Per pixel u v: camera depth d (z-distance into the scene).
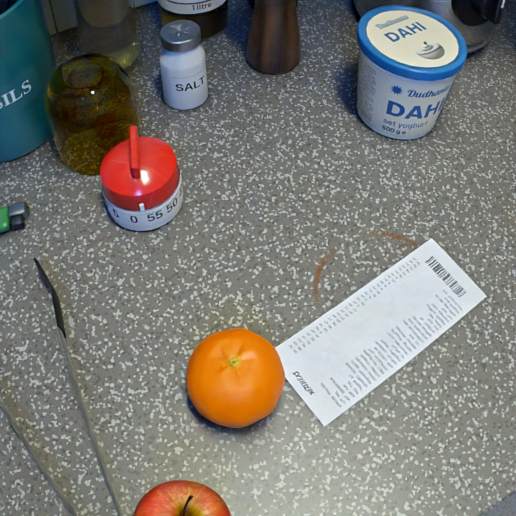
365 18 0.486
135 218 0.458
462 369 0.416
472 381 0.411
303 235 0.476
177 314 0.438
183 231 0.476
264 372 0.363
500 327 0.434
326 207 0.491
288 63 0.567
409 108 0.492
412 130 0.519
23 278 0.451
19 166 0.513
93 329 0.430
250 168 0.511
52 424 0.390
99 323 0.433
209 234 0.475
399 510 0.363
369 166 0.515
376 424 0.395
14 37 0.421
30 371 0.410
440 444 0.387
